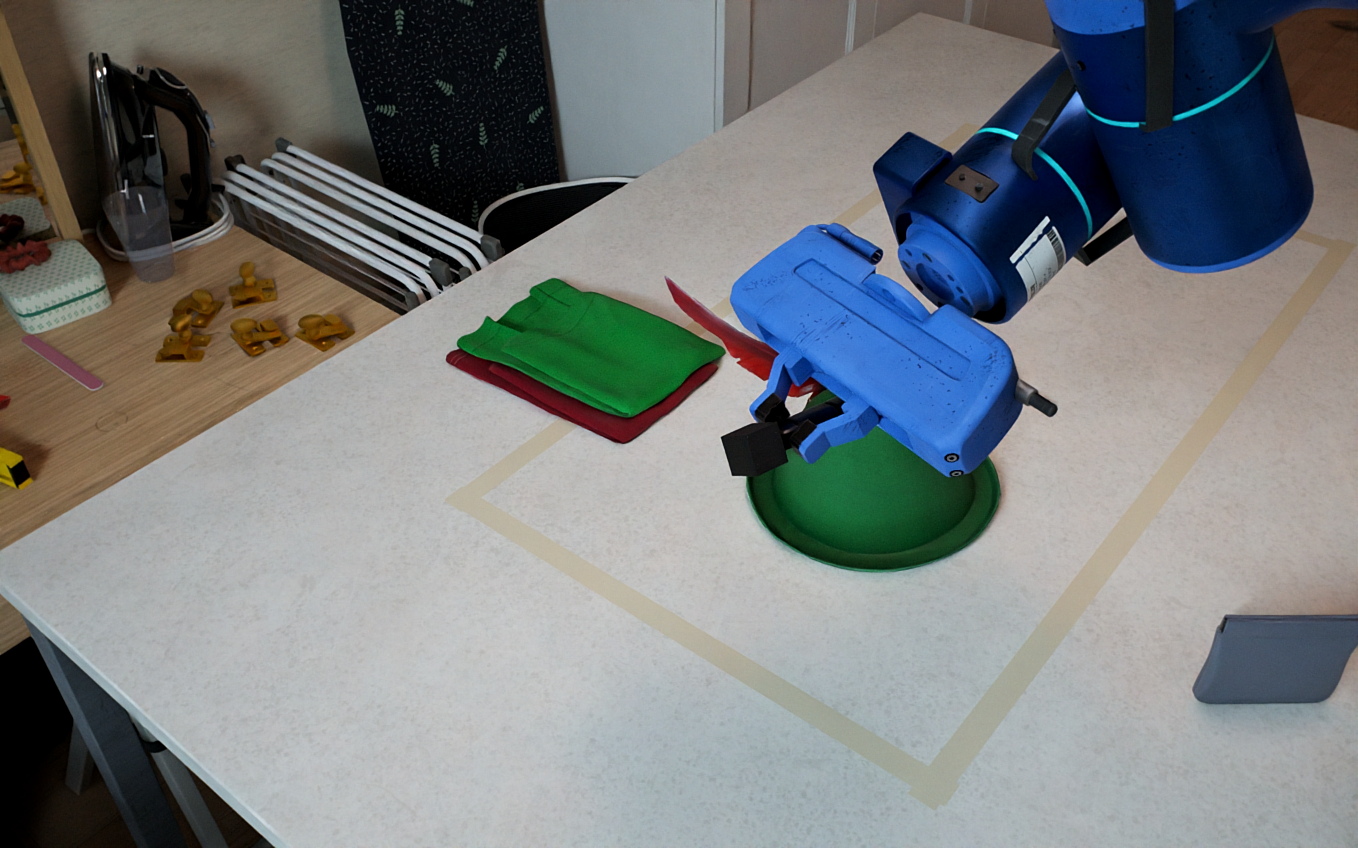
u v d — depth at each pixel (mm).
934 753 977
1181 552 1143
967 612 1090
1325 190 1658
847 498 1118
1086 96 671
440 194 2289
